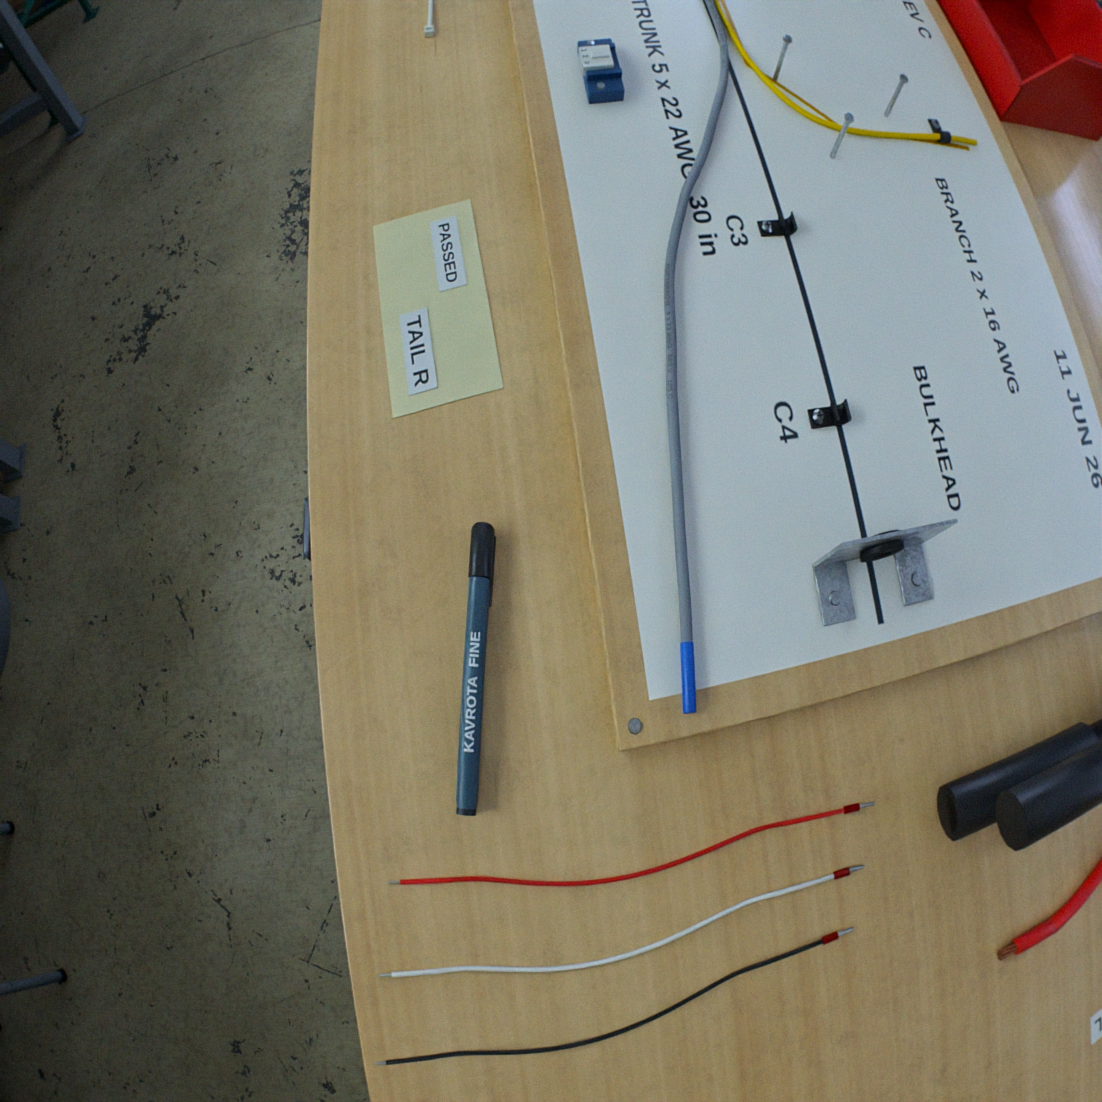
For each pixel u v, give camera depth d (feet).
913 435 1.206
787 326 1.249
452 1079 1.000
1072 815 0.820
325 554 1.189
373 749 1.119
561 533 1.200
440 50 1.457
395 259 1.317
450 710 1.134
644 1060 1.010
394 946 1.048
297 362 4.512
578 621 1.168
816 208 1.315
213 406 4.445
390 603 1.172
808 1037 1.013
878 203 1.325
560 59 1.398
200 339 4.564
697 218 1.300
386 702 1.136
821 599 1.131
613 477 1.180
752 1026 1.020
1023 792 0.843
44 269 4.765
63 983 3.550
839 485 1.181
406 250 1.321
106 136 5.087
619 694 1.103
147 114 5.120
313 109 5.040
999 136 1.401
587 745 1.124
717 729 1.094
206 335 4.570
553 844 1.089
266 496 4.303
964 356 1.247
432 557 1.189
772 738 1.126
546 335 1.282
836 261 1.286
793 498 1.175
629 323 1.244
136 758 3.919
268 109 5.058
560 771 1.115
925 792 1.102
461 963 1.045
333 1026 3.602
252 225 4.779
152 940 3.665
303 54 5.205
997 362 1.247
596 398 1.212
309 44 5.234
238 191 4.860
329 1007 3.628
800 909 1.063
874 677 1.109
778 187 1.324
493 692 1.141
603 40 1.374
